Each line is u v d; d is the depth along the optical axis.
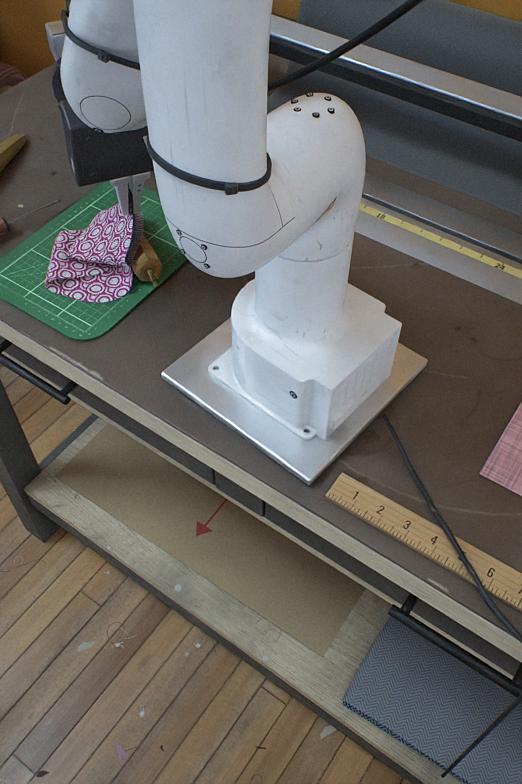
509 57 0.896
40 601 1.497
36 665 1.417
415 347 0.756
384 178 0.936
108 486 1.411
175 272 0.827
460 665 1.192
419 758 1.114
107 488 1.408
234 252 0.457
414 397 0.715
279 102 1.047
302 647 1.219
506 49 0.897
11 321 0.780
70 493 1.403
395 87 0.881
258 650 1.216
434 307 0.792
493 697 1.161
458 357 0.747
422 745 1.118
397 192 0.903
